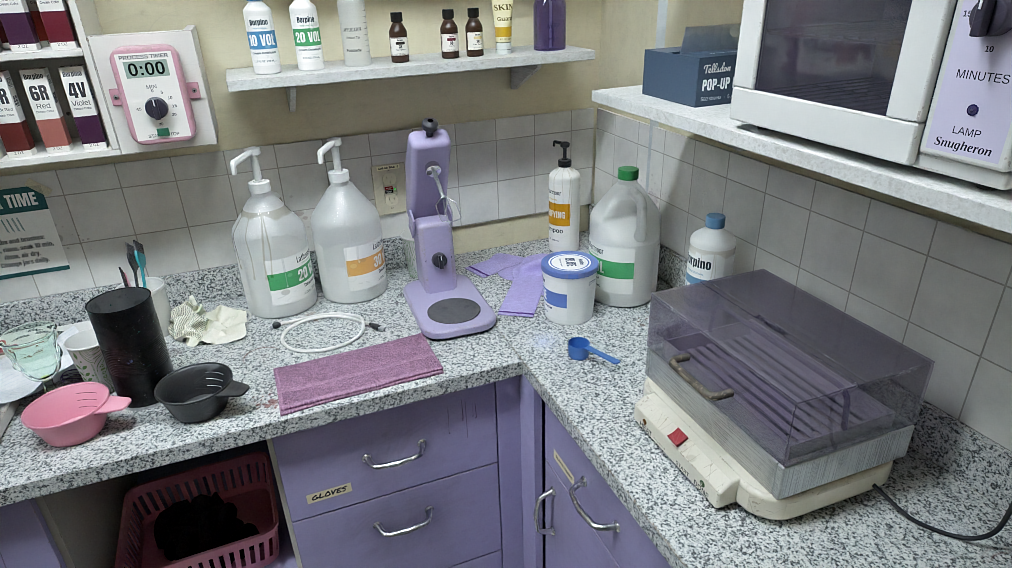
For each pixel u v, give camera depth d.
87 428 1.056
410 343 1.296
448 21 1.346
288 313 1.433
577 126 1.704
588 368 1.213
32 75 1.123
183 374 1.157
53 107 1.152
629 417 1.076
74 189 1.337
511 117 1.628
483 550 1.453
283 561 1.351
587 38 1.624
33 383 1.232
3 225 1.314
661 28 1.384
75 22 1.094
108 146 1.215
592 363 1.228
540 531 1.307
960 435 0.905
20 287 1.374
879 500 0.892
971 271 0.858
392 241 1.631
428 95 1.536
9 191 1.295
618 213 1.367
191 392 1.166
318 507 1.235
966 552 0.809
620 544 1.026
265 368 1.253
